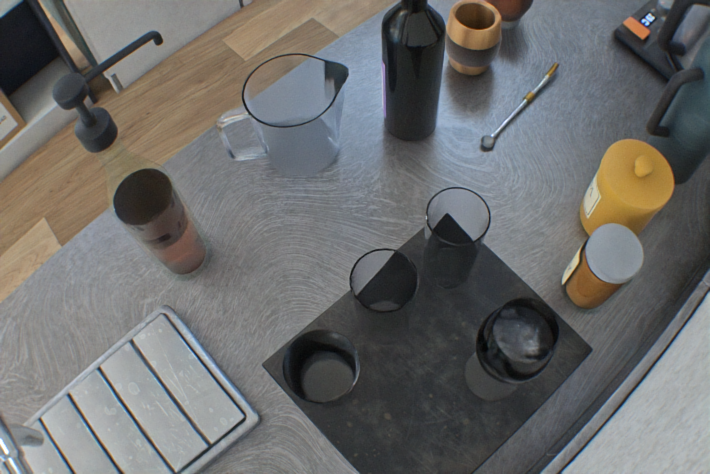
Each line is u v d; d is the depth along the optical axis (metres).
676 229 0.748
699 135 0.661
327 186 0.804
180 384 0.679
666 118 0.708
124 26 1.868
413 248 0.753
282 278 0.756
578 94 0.845
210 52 2.120
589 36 0.893
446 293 0.727
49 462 0.644
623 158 0.662
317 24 2.139
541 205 0.775
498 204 0.779
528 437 0.657
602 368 0.682
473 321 0.711
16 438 0.379
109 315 0.749
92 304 0.757
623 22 0.860
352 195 0.796
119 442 0.653
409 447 0.656
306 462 0.663
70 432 0.659
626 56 0.874
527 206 0.775
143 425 0.661
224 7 2.140
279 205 0.797
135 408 0.670
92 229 0.802
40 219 1.885
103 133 0.498
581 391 0.674
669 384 0.462
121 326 0.742
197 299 0.751
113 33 1.855
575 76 0.859
